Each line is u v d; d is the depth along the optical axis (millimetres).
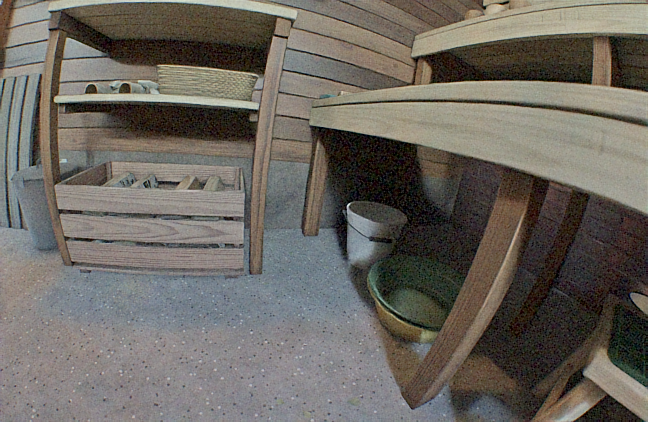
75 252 408
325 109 764
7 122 326
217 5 407
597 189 133
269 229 1017
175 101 469
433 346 324
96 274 453
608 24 260
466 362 457
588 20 306
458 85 283
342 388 380
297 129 934
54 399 126
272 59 521
